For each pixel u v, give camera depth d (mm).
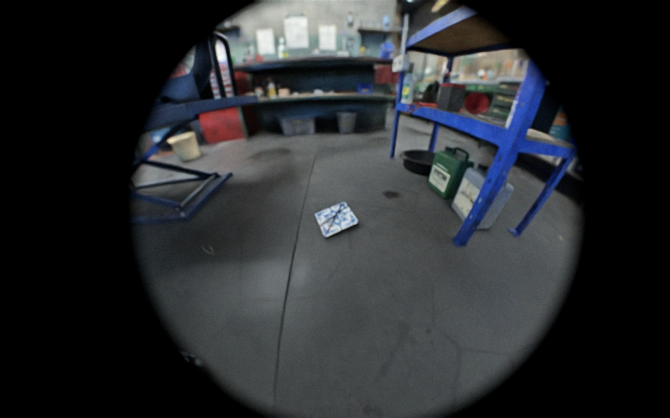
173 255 518
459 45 740
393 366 315
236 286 456
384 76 1613
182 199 844
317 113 2385
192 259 516
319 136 1989
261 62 1393
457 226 703
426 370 303
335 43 1829
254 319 385
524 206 843
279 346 343
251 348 327
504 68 1657
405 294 462
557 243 593
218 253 551
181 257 516
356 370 309
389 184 1000
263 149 1593
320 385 281
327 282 491
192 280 449
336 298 451
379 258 568
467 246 607
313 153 1452
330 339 363
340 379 293
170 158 1579
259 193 899
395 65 951
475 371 286
